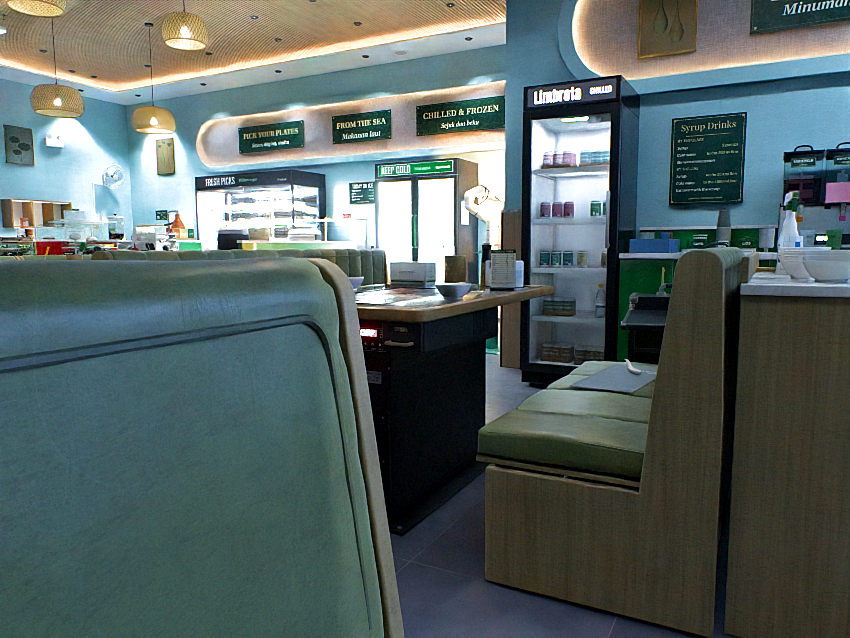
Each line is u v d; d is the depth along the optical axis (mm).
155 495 393
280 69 9231
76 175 10758
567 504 1646
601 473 1646
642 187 4385
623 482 1605
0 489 317
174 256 2935
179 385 419
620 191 3911
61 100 6453
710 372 1454
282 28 7717
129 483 379
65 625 337
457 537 2072
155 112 7450
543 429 1738
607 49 4397
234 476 450
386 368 1948
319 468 527
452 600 1703
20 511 324
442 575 1833
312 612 503
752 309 1446
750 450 1477
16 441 327
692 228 4235
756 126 4030
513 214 4816
